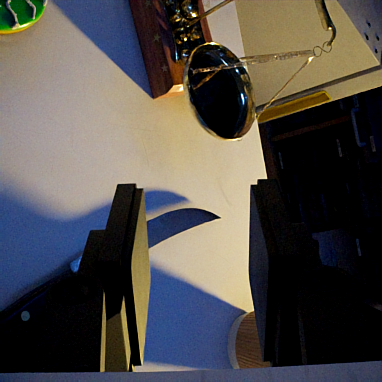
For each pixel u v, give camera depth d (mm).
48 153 474
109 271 109
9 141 448
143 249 138
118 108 538
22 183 452
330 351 86
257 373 73
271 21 950
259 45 1011
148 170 554
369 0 959
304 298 99
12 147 450
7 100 452
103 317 99
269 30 970
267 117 1190
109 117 528
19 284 437
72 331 93
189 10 570
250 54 1040
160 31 550
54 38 494
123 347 110
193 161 602
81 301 103
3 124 446
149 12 549
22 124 459
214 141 631
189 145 601
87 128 508
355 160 1636
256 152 684
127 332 115
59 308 99
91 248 128
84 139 504
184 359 553
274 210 125
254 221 136
